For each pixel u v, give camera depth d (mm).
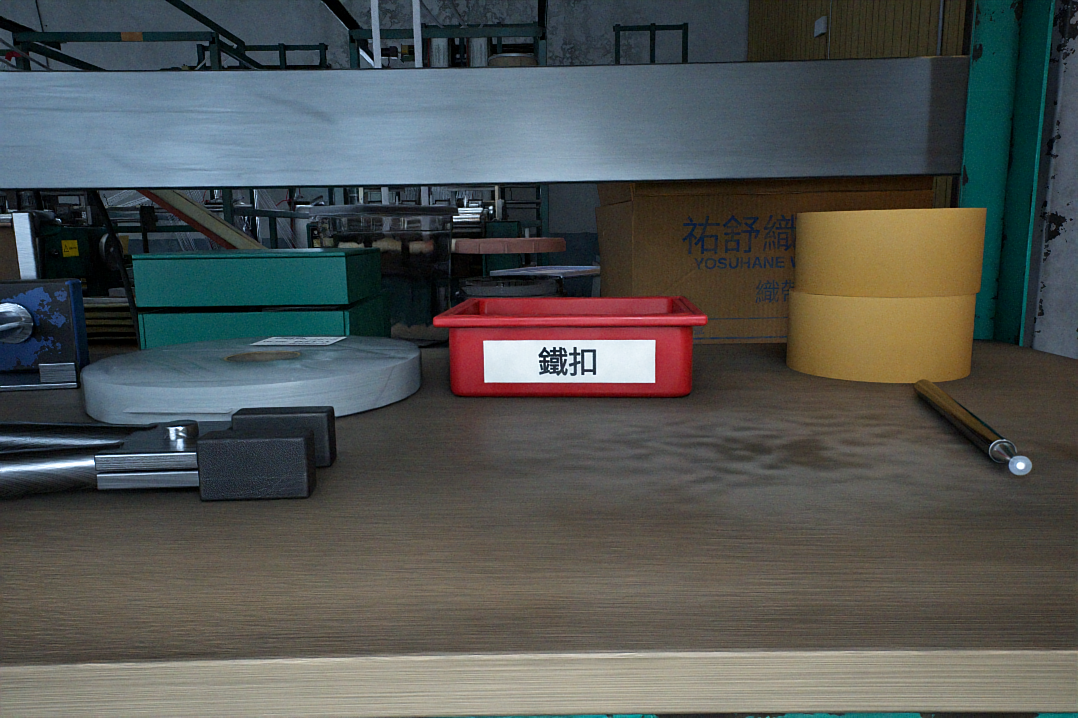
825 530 232
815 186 780
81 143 623
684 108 618
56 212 3261
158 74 614
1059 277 599
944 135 622
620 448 321
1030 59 557
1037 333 607
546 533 233
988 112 577
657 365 408
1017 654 168
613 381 411
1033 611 183
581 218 7936
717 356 543
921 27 4277
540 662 168
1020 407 381
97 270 3178
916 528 233
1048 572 203
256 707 169
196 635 178
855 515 244
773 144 622
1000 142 581
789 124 620
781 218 783
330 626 181
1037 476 279
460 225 2707
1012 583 197
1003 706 169
